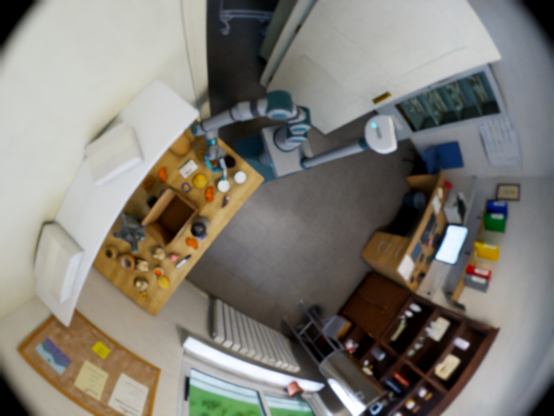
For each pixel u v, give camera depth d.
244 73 1.896
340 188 2.372
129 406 0.347
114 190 0.475
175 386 0.646
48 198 0.321
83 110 0.295
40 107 0.149
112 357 0.509
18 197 0.183
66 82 0.182
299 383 1.287
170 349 0.886
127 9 0.169
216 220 1.121
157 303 1.031
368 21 0.688
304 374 1.607
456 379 0.852
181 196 0.914
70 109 0.247
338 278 2.480
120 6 0.146
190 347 0.995
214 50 1.749
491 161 1.657
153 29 0.289
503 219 1.234
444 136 2.153
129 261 0.964
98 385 0.320
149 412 0.387
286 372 1.475
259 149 1.730
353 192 2.438
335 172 2.334
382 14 0.593
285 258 2.222
